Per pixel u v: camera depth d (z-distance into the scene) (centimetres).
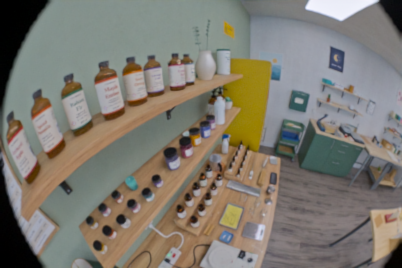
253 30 182.0
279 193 182.2
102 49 25.2
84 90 24.8
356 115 151.9
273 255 103.1
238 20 121.9
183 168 53.2
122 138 42.8
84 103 18.6
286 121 238.2
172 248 54.3
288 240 115.7
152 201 38.9
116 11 21.6
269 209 78.2
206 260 47.3
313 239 105.6
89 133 19.5
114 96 22.9
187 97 40.8
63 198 19.4
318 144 180.2
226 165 118.5
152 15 35.3
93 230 24.0
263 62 95.3
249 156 122.8
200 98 90.7
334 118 188.9
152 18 36.2
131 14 27.3
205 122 70.9
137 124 25.9
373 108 123.2
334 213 126.7
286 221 140.0
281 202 167.7
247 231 64.9
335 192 159.0
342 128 161.1
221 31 92.4
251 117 126.3
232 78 77.5
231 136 148.1
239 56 153.2
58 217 15.2
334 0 35.6
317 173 205.9
